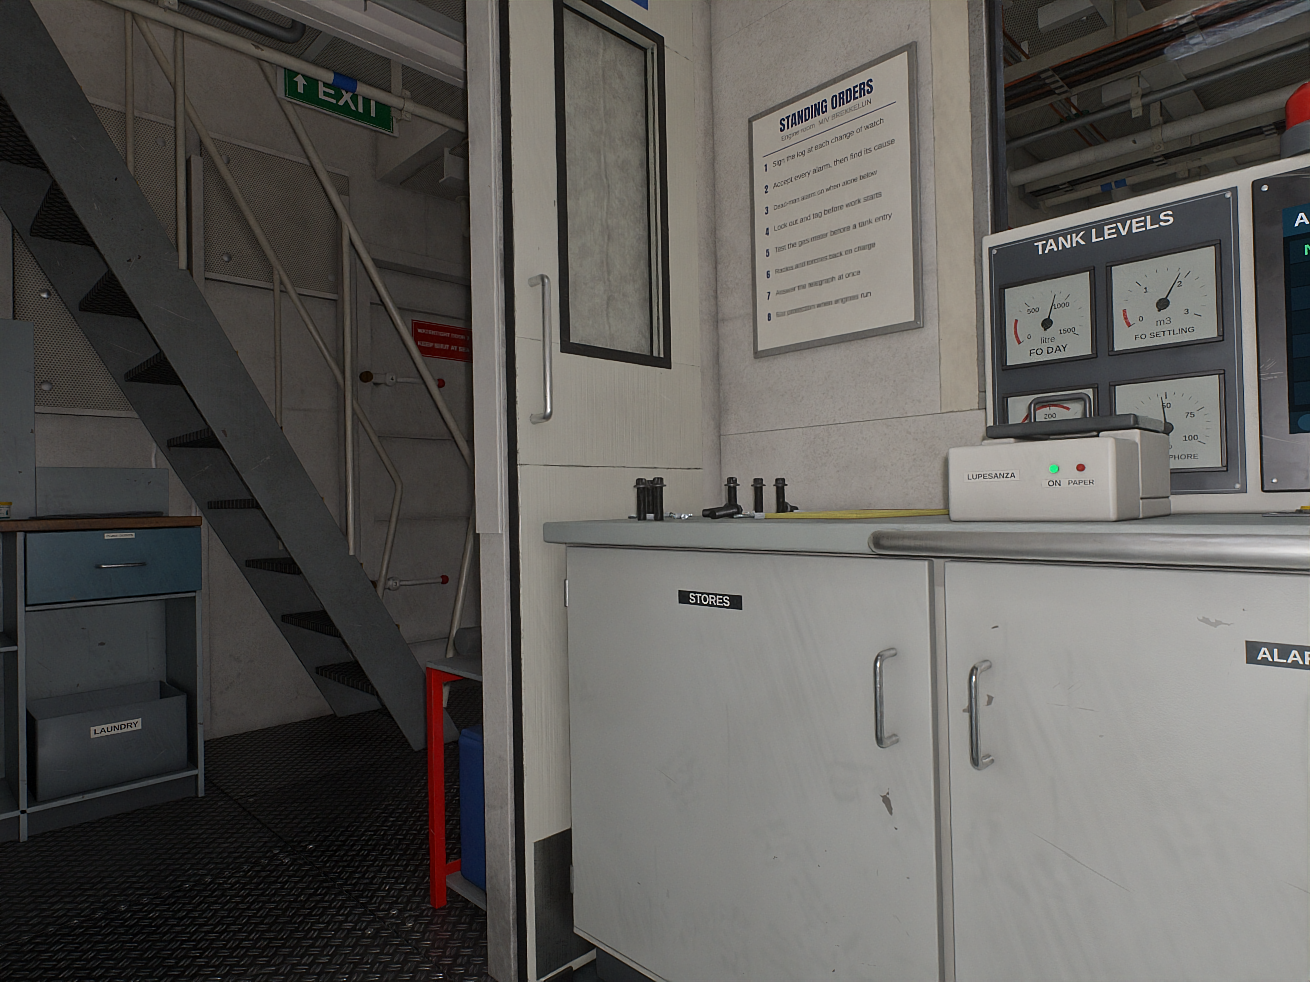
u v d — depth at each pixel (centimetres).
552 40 139.7
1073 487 78.4
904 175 143.2
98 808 215.4
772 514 121.3
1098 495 76.8
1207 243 94.1
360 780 241.6
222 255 293.5
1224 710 67.2
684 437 161.9
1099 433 85.4
